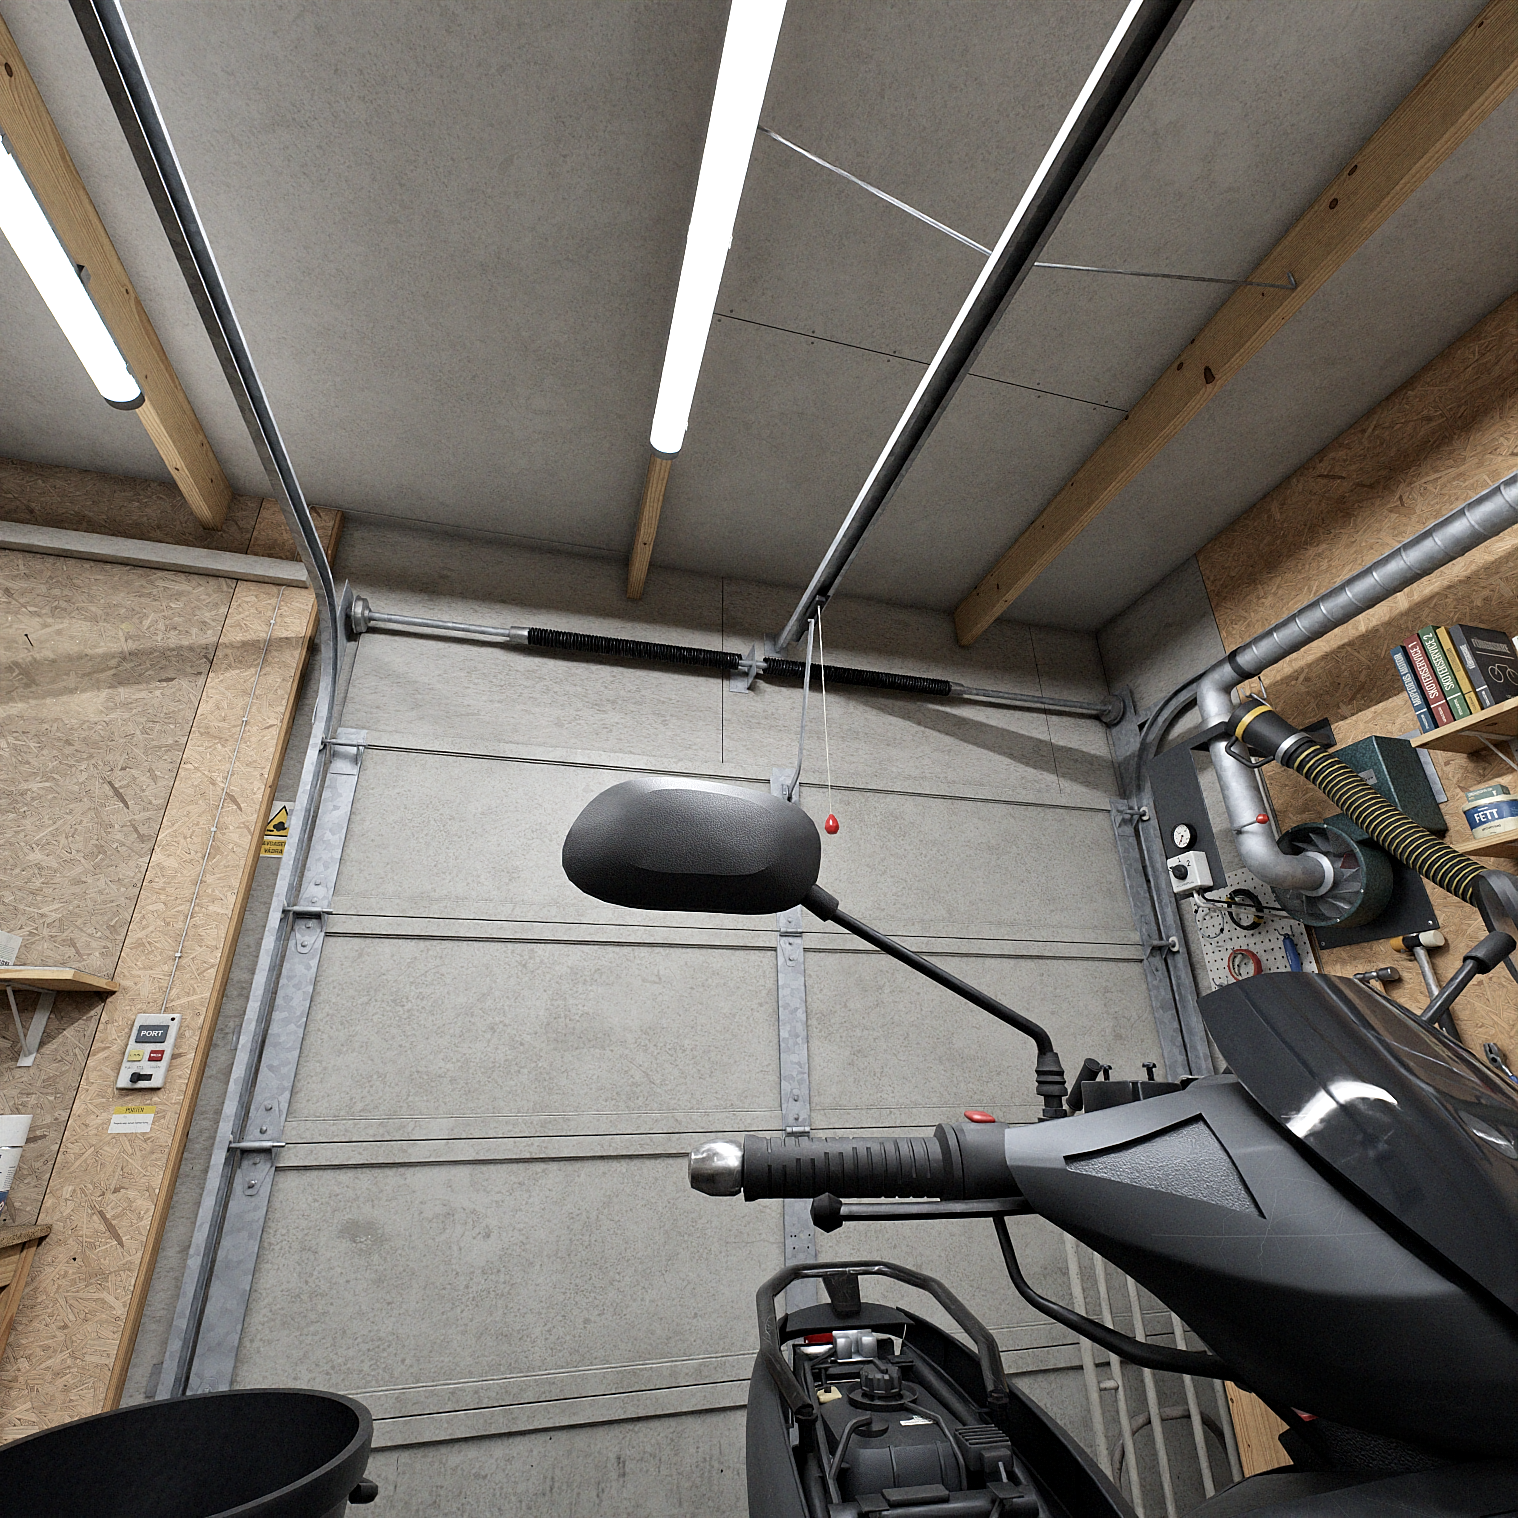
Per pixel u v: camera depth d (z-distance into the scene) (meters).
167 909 1.780
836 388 1.937
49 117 1.374
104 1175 1.566
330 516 2.289
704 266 1.425
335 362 1.848
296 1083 1.720
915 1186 0.449
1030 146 1.446
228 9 1.248
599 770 2.206
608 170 1.473
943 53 1.314
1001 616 2.880
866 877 2.290
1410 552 1.578
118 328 1.629
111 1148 1.585
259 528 2.215
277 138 1.417
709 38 1.291
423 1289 1.636
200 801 1.889
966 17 1.271
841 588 2.706
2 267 1.627
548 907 2.003
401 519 2.344
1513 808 1.551
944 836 2.418
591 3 1.248
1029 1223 2.016
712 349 1.830
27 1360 1.433
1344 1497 0.322
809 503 2.313
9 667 1.897
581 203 1.527
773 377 1.904
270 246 1.595
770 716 2.464
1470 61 1.279
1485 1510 0.305
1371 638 1.965
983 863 2.415
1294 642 1.833
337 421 2.009
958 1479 1.001
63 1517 1.060
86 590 2.019
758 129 1.287
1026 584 2.459
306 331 1.773
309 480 2.199
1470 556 1.764
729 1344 1.740
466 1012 1.866
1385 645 1.930
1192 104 1.388
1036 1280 1.965
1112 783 2.723
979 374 1.905
